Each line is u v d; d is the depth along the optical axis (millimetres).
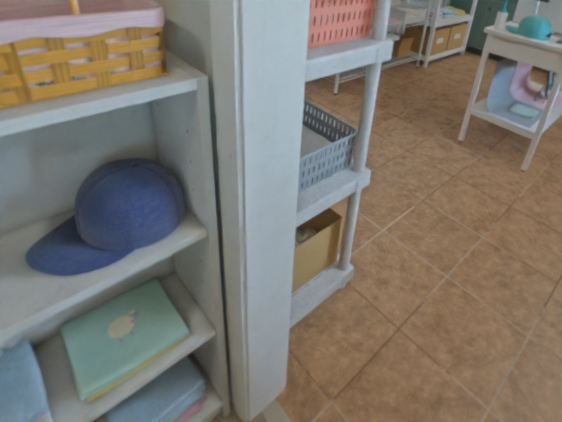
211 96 651
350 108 2832
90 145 699
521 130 2227
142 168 668
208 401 978
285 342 984
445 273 1534
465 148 2458
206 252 745
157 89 525
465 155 2379
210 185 662
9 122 415
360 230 1710
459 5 4378
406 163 2236
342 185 1115
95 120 689
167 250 656
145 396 913
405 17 3329
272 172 686
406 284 1469
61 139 659
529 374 1198
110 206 607
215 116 624
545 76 3964
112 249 623
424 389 1132
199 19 610
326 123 1262
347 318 1319
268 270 799
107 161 734
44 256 593
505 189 2092
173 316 825
